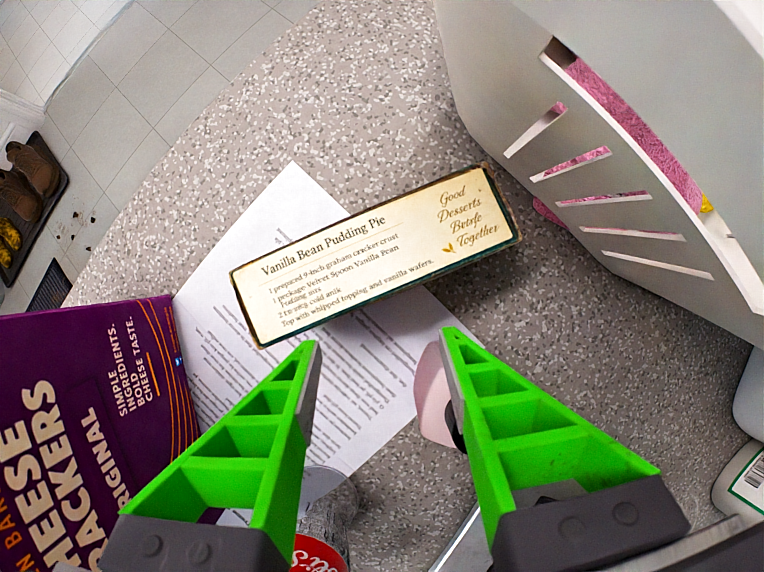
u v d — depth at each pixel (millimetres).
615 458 60
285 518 64
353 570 236
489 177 135
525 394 81
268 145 219
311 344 113
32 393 99
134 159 1100
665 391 228
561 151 129
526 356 226
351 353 225
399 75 216
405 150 219
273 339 134
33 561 75
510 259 223
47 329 114
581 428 68
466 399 82
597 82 161
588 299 224
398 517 233
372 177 220
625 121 170
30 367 101
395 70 216
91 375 134
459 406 85
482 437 70
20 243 1095
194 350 225
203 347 225
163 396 186
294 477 75
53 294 1120
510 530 50
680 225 97
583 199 208
